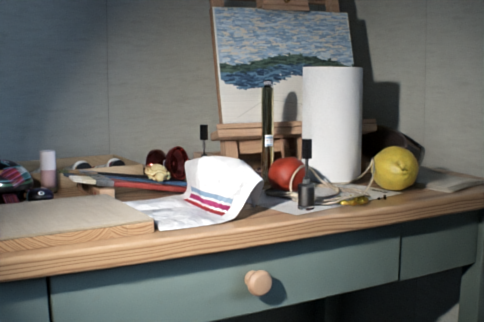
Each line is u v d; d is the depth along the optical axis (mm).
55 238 671
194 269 779
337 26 1240
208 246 739
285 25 1195
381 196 940
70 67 1212
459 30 1161
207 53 1352
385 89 1372
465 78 1159
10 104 1165
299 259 856
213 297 798
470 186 1017
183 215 786
